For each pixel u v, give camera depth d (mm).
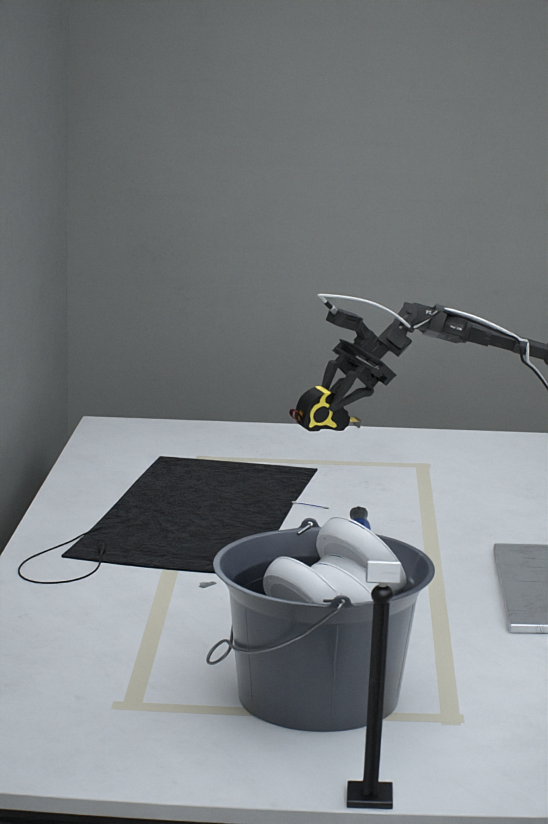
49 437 4008
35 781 2166
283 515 3227
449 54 3882
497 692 2474
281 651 2298
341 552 2414
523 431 4149
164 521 3177
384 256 4044
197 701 2426
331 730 2336
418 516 3249
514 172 3956
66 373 4183
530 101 3901
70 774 2190
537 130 3920
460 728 2354
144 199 4046
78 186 4048
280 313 4107
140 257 4091
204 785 2174
